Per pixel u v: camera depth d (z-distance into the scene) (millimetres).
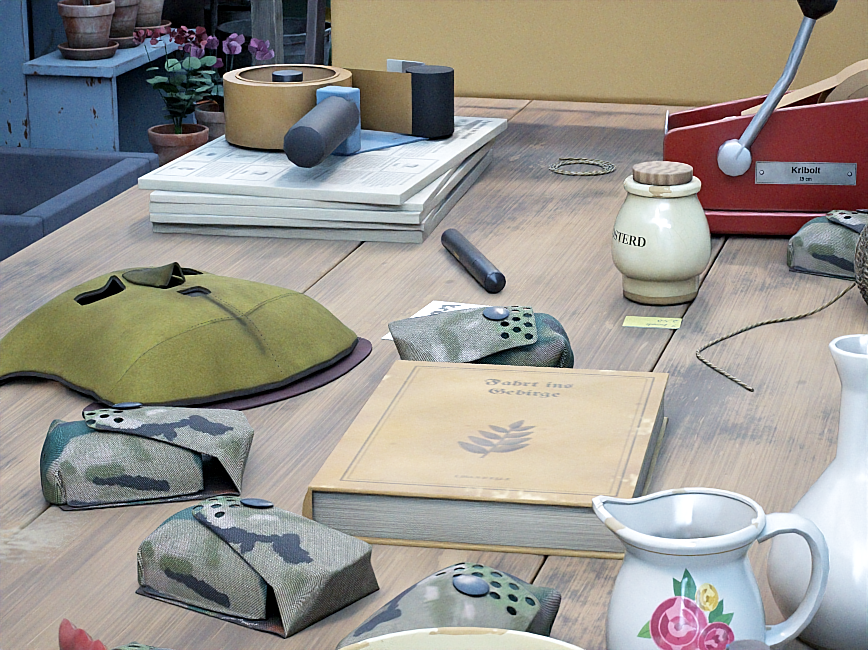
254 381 1254
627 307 1434
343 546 970
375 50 1907
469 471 1065
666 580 850
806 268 1513
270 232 1617
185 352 1246
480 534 1042
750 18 1820
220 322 1267
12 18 4495
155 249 1587
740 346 1350
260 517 982
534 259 1552
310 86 1702
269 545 966
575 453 1089
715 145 1581
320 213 1599
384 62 1908
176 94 4543
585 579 1008
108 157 4411
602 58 1859
